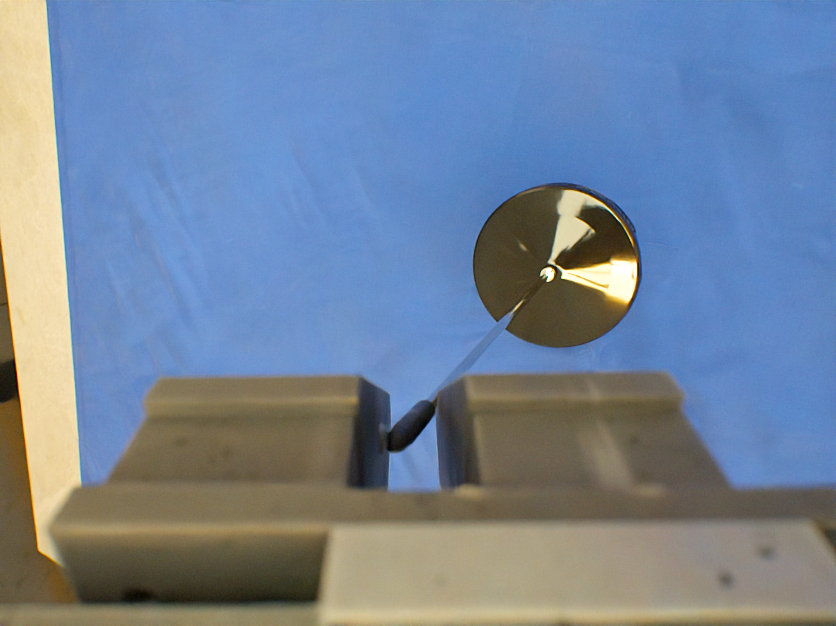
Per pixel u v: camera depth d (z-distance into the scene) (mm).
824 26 224
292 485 51
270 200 363
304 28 319
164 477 57
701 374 276
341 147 331
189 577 51
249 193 369
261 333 399
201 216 392
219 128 364
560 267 278
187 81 364
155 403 65
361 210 337
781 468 279
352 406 65
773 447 277
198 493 51
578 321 286
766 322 263
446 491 50
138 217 418
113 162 413
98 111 405
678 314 279
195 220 395
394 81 306
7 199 480
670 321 281
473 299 323
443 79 294
